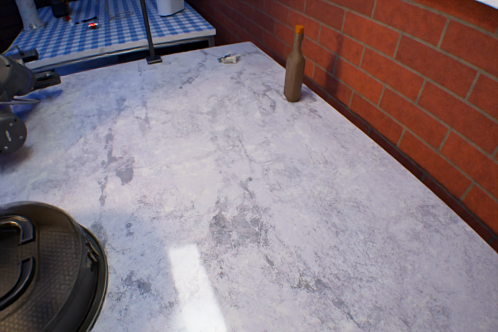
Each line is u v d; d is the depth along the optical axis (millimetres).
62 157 704
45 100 923
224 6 1748
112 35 1670
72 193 614
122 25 1819
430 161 704
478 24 497
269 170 669
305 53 1094
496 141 531
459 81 574
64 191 618
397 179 647
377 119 842
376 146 736
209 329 415
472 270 473
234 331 413
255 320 425
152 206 589
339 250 514
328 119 827
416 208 583
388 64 745
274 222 560
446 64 591
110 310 431
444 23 564
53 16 2130
